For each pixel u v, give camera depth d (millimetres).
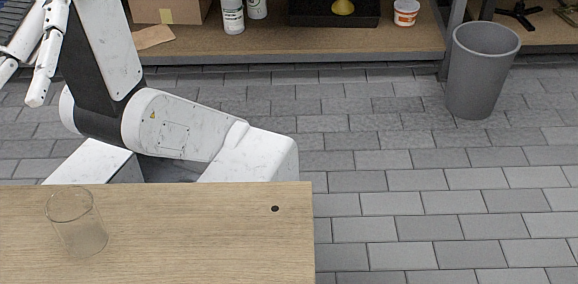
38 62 476
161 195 563
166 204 553
